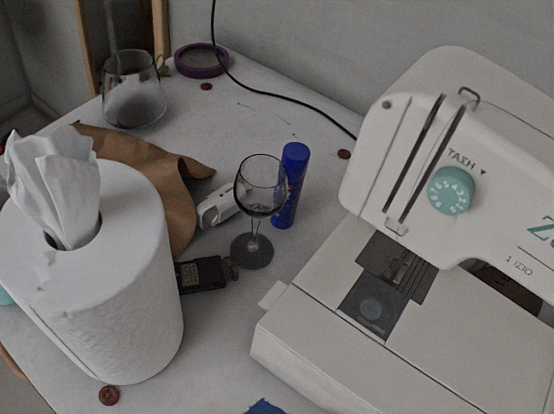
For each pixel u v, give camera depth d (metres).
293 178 0.408
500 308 0.334
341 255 0.355
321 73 0.647
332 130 0.611
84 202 0.211
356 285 0.339
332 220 0.496
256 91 0.647
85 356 0.266
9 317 0.360
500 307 0.335
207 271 0.415
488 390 0.282
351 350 0.298
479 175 0.191
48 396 0.318
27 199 0.196
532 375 0.291
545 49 0.402
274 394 0.352
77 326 0.220
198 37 0.774
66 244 0.235
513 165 0.175
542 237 0.185
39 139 0.172
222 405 0.340
